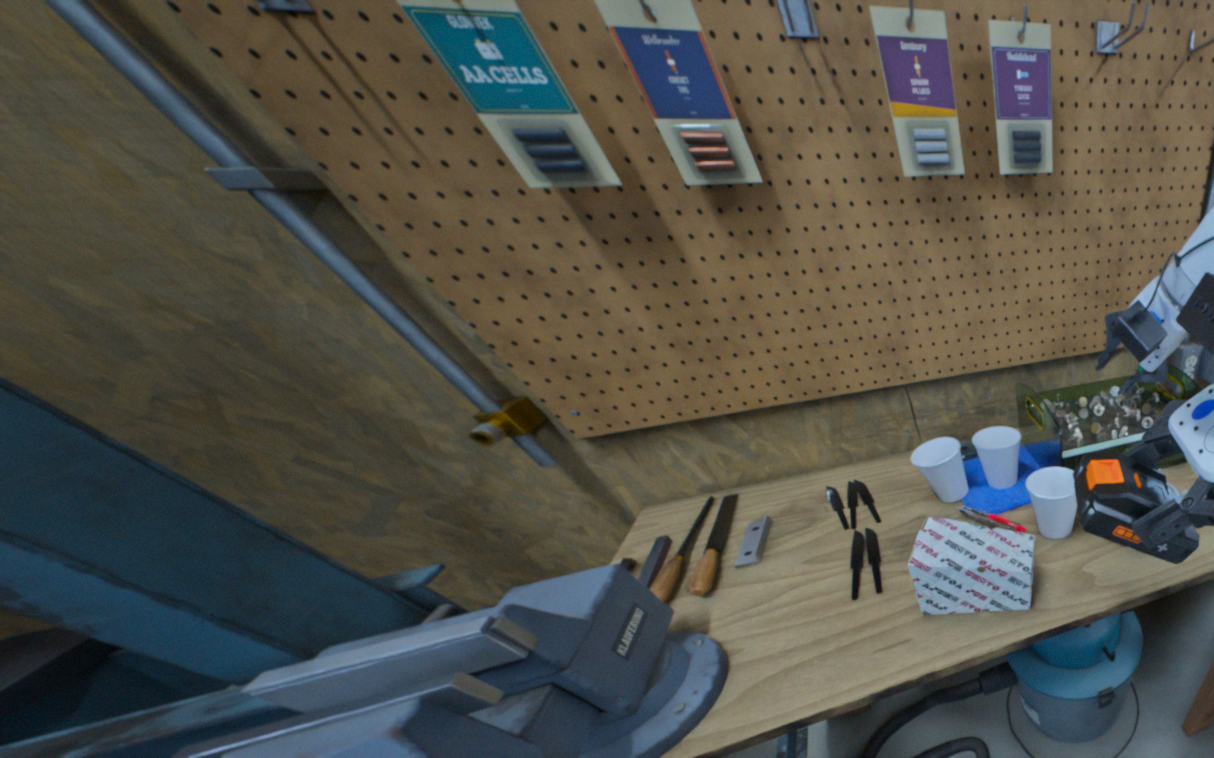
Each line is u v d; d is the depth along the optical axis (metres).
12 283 0.414
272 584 0.401
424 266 0.490
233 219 0.437
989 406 0.902
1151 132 0.681
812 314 0.662
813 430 0.794
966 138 0.600
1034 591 0.574
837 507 0.740
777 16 0.474
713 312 0.615
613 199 0.512
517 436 0.591
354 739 0.236
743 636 0.532
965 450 0.865
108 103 0.379
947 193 0.631
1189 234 0.811
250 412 0.522
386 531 0.646
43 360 0.446
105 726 0.368
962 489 0.730
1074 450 0.687
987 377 0.859
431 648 0.278
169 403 0.495
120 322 0.449
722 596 0.586
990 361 0.820
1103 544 0.644
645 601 0.456
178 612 0.349
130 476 0.346
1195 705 1.184
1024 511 0.716
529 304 0.540
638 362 0.618
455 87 0.427
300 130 0.410
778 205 0.570
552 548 0.751
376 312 0.476
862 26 0.501
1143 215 0.757
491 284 0.518
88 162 0.392
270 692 0.259
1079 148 0.658
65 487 0.318
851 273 0.648
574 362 0.592
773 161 0.543
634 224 0.531
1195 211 0.788
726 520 0.711
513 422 0.576
